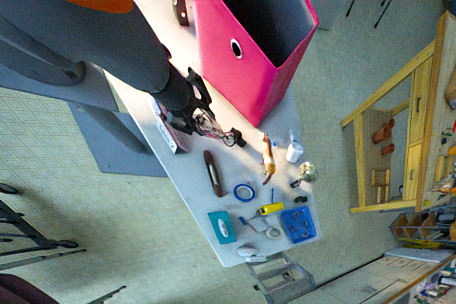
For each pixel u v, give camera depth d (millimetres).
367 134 1525
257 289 1610
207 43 419
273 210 617
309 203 902
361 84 1586
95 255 1033
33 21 123
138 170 999
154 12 445
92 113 636
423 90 1032
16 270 895
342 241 2191
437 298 1985
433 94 976
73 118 831
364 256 2573
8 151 771
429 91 984
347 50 1414
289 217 862
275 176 758
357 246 2396
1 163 772
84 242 991
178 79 235
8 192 773
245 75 459
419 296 1770
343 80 1483
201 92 304
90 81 491
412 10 1608
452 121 1149
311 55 1286
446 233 3882
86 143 877
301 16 427
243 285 1642
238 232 755
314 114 1449
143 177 1029
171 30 470
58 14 123
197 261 1350
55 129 815
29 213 857
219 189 639
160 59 193
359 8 1354
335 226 2033
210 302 1523
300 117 1396
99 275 1073
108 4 134
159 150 536
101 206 978
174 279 1306
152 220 1119
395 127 2006
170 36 472
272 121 678
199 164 601
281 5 423
